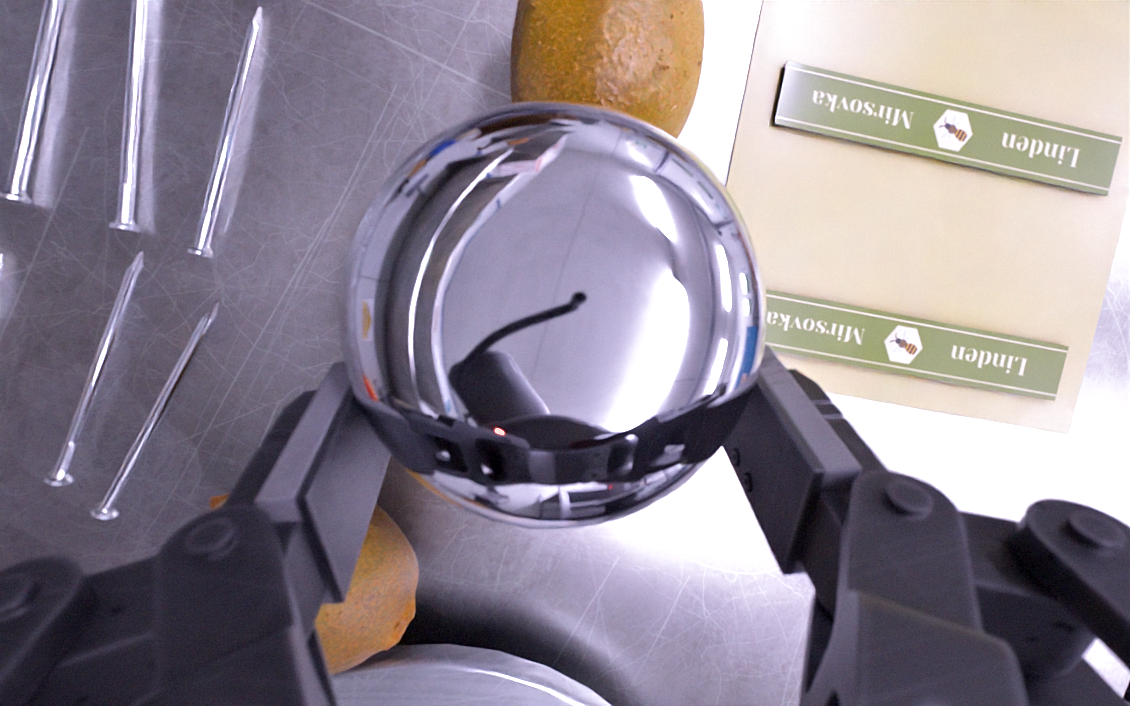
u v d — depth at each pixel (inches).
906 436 6.92
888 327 6.66
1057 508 2.60
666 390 3.13
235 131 5.89
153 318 6.12
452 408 3.06
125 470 6.09
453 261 2.97
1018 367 6.83
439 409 3.06
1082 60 6.59
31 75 5.65
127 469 6.09
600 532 6.75
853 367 6.76
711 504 6.82
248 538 2.50
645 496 3.34
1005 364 6.81
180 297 6.12
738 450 4.00
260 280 6.17
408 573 5.47
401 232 3.00
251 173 6.05
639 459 3.19
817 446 3.05
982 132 6.50
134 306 6.10
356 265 3.12
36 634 2.12
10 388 6.09
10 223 5.92
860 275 6.65
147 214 6.01
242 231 6.10
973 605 2.17
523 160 2.98
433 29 6.04
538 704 5.99
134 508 6.31
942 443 6.97
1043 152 6.58
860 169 6.52
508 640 6.80
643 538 6.80
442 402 3.06
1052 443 7.08
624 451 3.16
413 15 6.02
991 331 6.85
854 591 2.09
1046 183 6.71
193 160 6.00
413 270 2.99
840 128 6.38
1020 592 2.44
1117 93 6.67
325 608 4.72
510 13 6.09
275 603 2.22
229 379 6.25
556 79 4.78
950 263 6.72
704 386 3.18
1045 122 6.55
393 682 5.84
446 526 6.60
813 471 2.90
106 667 2.31
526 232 2.99
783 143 6.43
